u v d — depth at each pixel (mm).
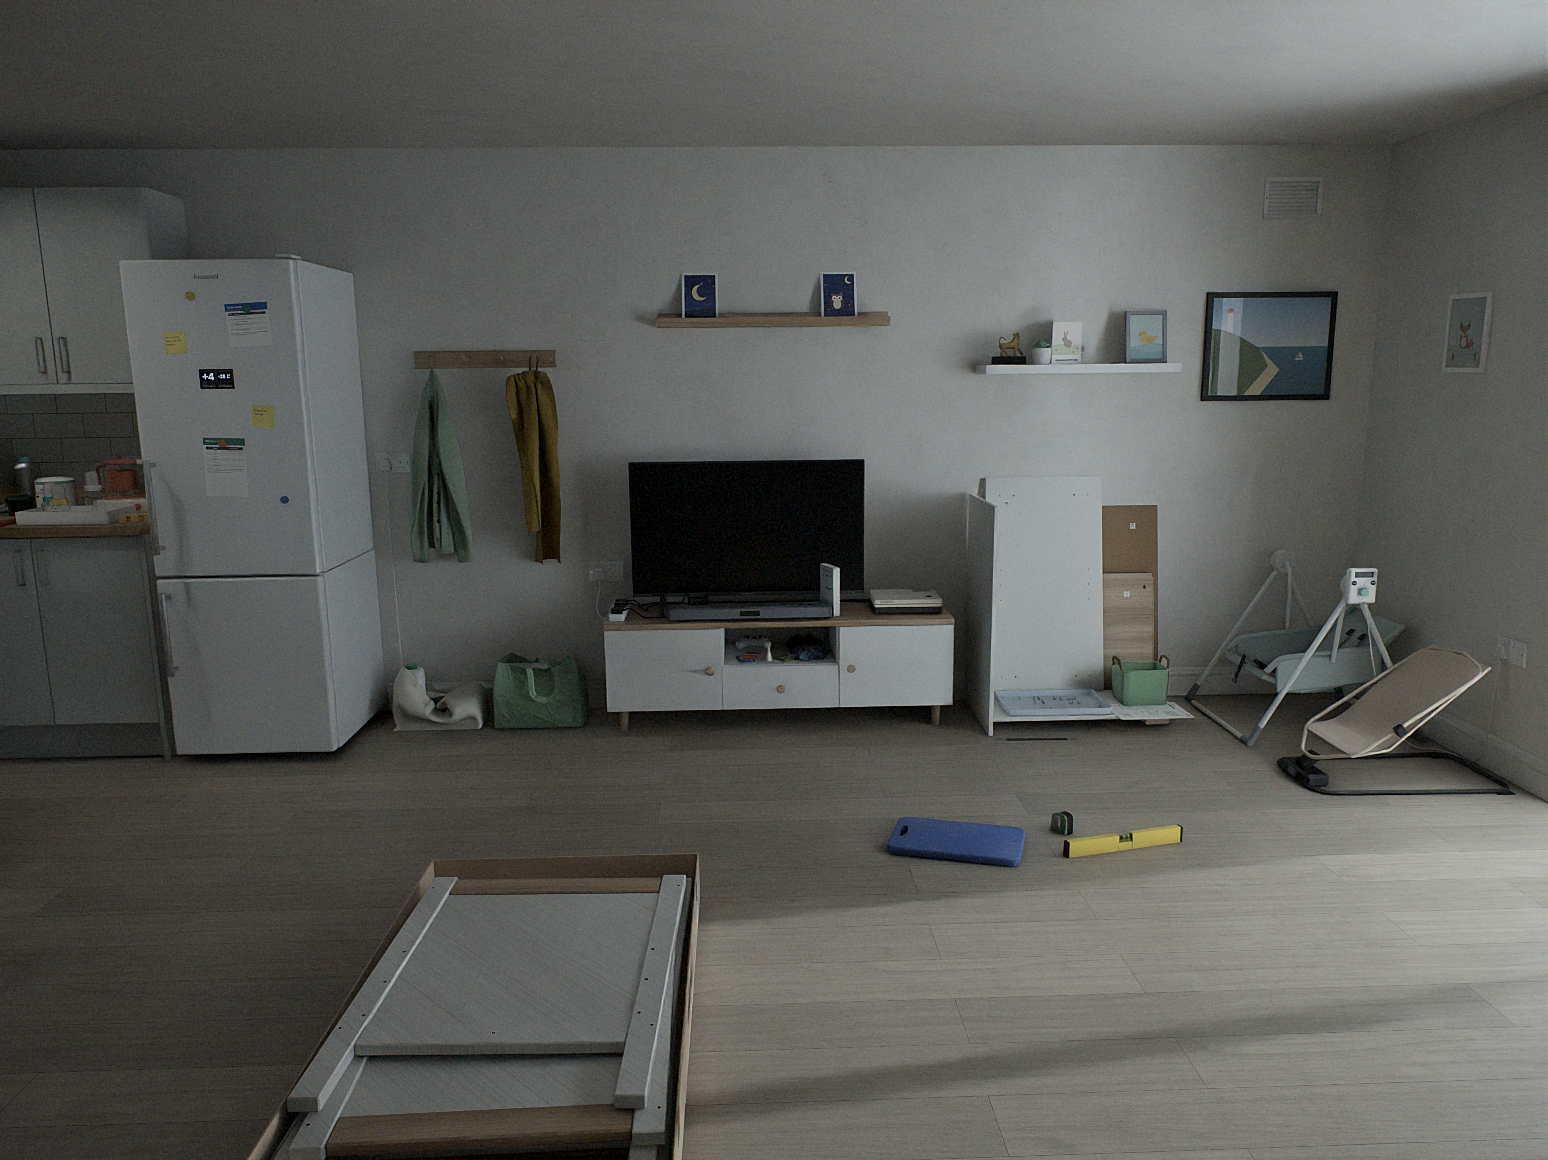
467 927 2720
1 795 3988
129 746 4382
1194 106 3928
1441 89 3720
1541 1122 2191
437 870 3121
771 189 4588
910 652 4542
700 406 4741
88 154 4470
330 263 4580
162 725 4299
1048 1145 2142
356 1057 2243
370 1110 2096
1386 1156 2102
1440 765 4133
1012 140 4487
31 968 2821
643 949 2608
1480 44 3196
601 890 2890
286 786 4046
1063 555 4833
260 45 3080
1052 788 3949
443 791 3981
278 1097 2308
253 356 4003
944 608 4717
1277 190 4658
